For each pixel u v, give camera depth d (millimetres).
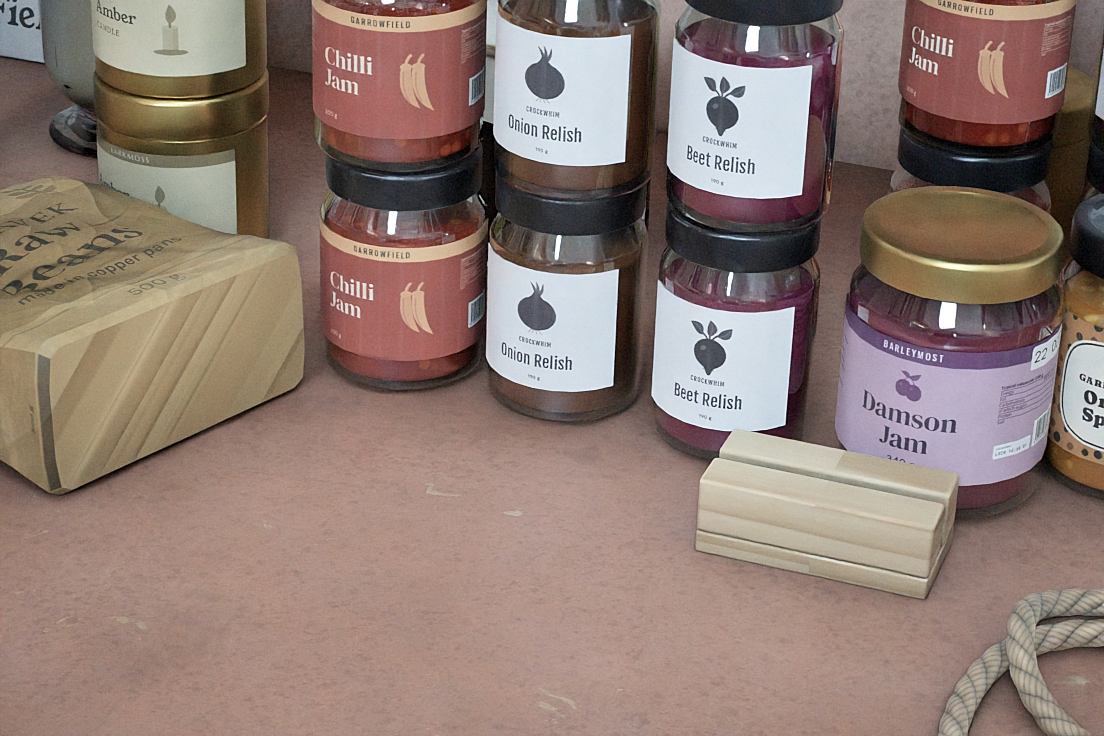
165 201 1050
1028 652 811
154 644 826
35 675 808
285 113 1227
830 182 1174
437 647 829
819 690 814
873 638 842
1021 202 913
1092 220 903
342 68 927
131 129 1039
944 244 882
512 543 887
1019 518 913
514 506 909
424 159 941
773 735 792
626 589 864
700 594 862
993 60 953
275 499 908
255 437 947
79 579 858
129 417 915
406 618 844
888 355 887
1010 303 906
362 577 865
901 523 854
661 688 813
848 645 838
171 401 929
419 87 925
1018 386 887
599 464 938
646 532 897
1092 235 891
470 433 955
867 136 1191
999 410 887
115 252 954
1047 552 893
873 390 897
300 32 1273
